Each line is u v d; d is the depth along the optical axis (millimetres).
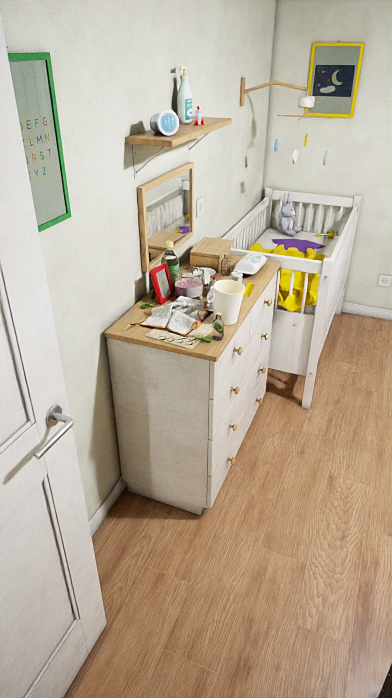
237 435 2247
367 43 2839
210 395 1726
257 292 2037
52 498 1210
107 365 1857
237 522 2066
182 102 1894
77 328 1612
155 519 2079
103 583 1831
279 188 3442
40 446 1110
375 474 2299
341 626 1697
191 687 1535
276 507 2134
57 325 1505
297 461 2370
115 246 1735
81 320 1625
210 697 1511
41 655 1345
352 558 1922
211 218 2611
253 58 2726
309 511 2116
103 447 1965
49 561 1275
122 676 1561
